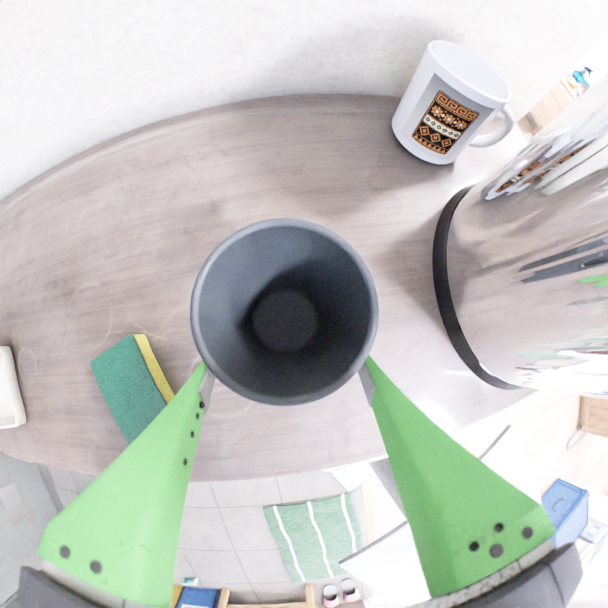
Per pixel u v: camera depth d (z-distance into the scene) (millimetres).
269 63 205
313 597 835
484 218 168
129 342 190
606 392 90
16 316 202
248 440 211
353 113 254
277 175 239
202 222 229
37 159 201
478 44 159
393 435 90
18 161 180
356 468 1017
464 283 197
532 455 1083
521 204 126
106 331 212
